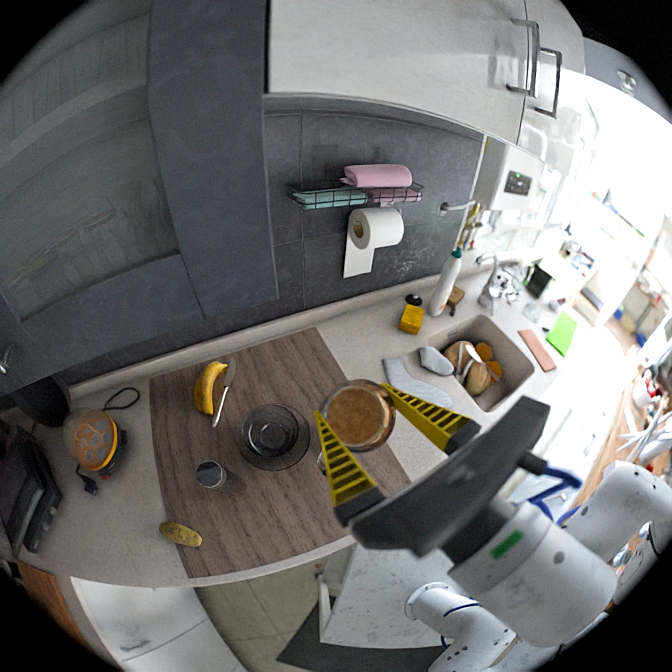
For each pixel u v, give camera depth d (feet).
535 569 0.171
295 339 2.420
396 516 0.281
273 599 2.256
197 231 0.571
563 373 5.463
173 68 0.254
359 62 0.390
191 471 1.476
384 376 2.155
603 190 4.488
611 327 7.112
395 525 0.292
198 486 1.404
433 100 0.524
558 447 3.308
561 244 5.918
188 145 0.411
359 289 2.622
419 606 0.840
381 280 2.675
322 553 1.151
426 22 0.289
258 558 1.090
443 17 0.265
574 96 0.527
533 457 0.311
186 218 0.533
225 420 1.803
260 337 2.378
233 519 1.272
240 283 0.746
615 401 2.254
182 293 0.671
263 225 0.649
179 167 0.437
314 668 1.044
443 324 2.630
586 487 1.312
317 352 2.319
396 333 2.518
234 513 1.304
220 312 0.784
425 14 0.261
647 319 5.834
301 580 2.582
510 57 0.379
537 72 0.342
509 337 2.518
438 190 2.099
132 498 1.213
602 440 1.845
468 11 0.221
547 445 4.017
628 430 1.497
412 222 2.268
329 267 2.242
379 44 0.352
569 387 5.089
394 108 0.634
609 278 5.865
